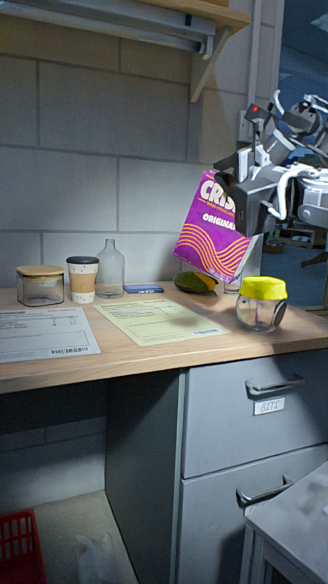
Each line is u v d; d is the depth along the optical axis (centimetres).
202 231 88.0
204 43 99.4
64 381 59.8
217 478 78.2
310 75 722.1
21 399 112.4
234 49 122.8
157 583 88.2
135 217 121.1
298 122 74.5
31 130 104.7
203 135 124.6
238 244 85.0
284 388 80.5
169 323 83.4
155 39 93.5
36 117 104.5
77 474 131.4
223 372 73.5
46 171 108.3
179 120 120.5
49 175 108.8
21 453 122.1
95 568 106.8
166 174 122.3
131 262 123.6
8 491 122.9
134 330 77.9
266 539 64.1
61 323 80.5
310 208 48.2
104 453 133.9
